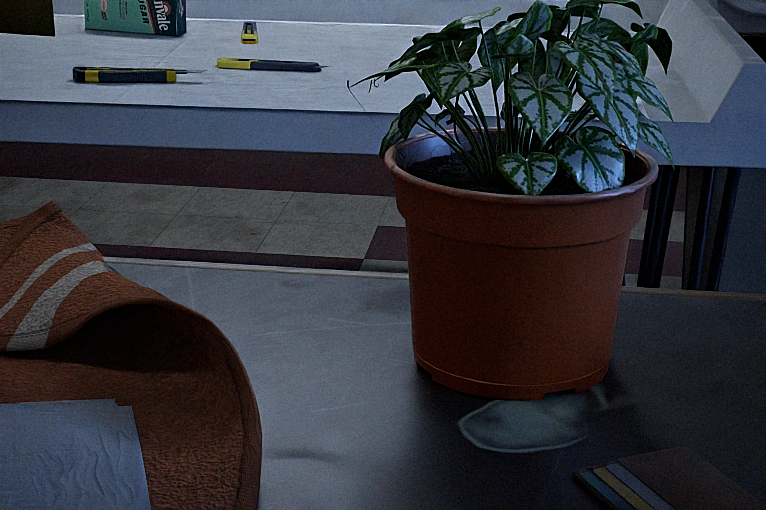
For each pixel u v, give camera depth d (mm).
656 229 2562
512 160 820
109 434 804
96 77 2050
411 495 754
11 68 2144
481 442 814
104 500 732
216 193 4476
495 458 796
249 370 905
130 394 854
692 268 2144
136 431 808
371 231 4137
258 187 4548
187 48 2320
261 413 846
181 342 905
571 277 840
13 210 4269
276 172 4719
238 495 733
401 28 2534
